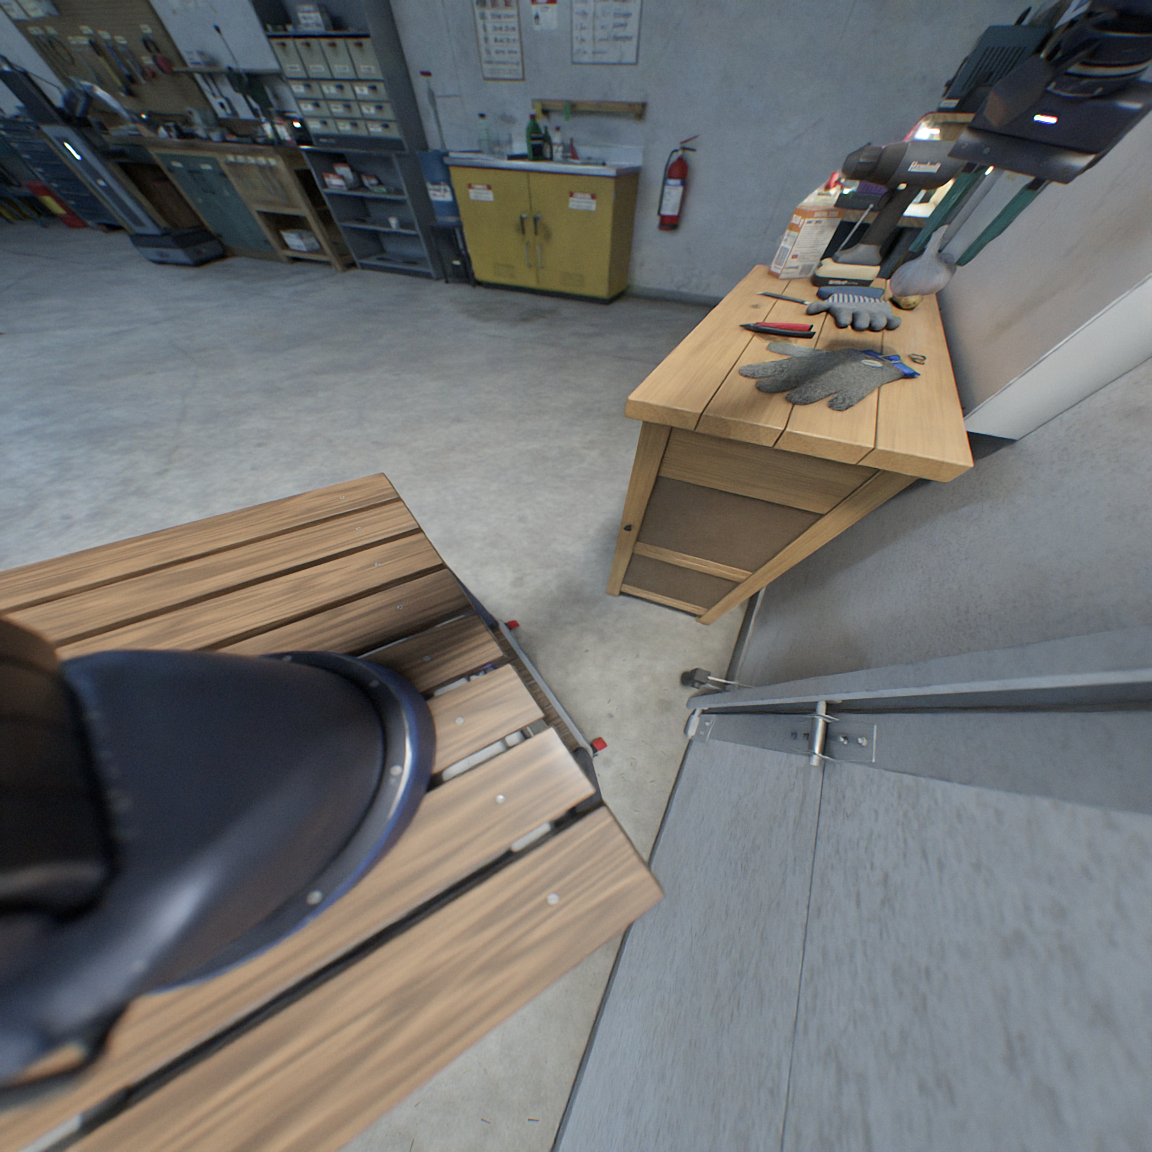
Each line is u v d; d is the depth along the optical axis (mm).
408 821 215
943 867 263
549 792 234
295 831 143
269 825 136
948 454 389
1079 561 329
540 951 190
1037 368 397
